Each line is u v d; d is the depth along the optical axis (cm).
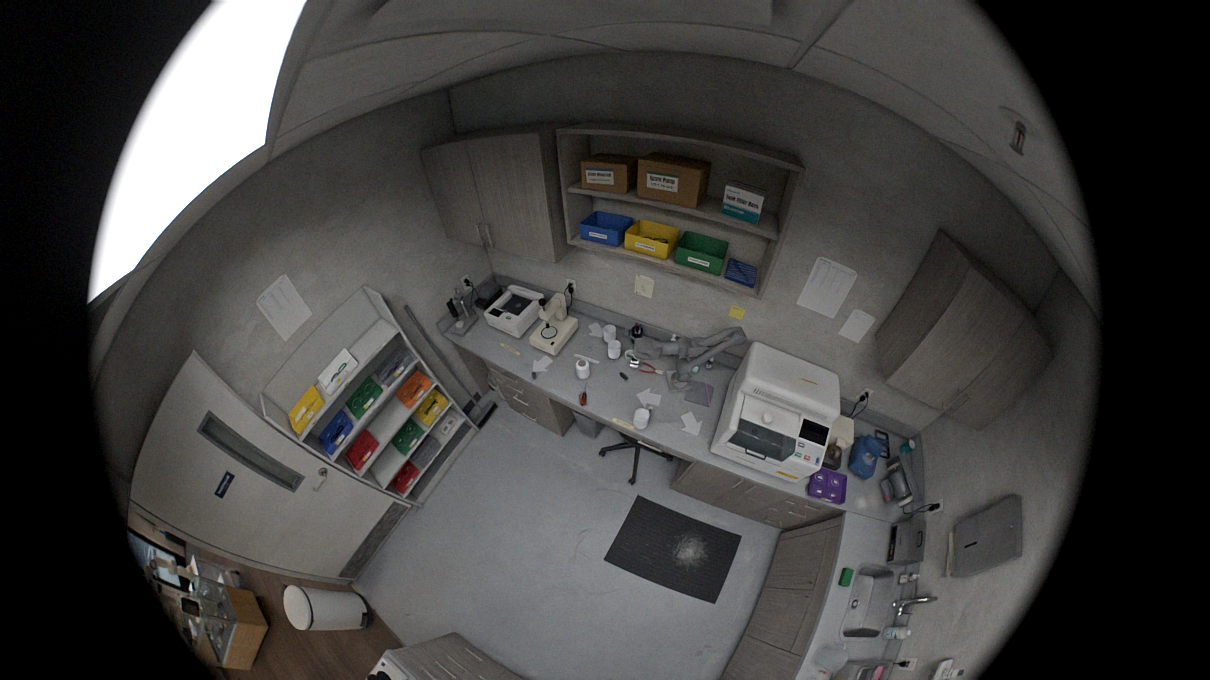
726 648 108.5
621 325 187.1
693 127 87.6
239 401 58.6
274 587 87.3
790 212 72.8
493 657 110.2
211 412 43.0
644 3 25.0
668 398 151.9
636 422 136.1
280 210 66.9
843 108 51.5
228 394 52.7
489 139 99.0
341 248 105.4
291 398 94.7
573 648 119.8
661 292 154.8
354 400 129.6
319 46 11.0
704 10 24.4
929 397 66.4
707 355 139.6
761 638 90.6
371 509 146.1
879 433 118.9
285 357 89.2
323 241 94.5
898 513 83.0
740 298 130.9
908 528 65.8
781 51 36.3
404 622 116.6
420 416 177.7
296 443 91.9
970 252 42.8
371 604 119.5
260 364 75.3
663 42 54.5
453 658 84.2
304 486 95.2
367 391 136.8
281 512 77.8
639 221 126.5
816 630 58.8
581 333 186.3
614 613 137.9
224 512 40.2
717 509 183.3
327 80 22.4
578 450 223.8
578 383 161.0
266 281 71.2
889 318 85.7
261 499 66.1
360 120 82.5
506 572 157.8
